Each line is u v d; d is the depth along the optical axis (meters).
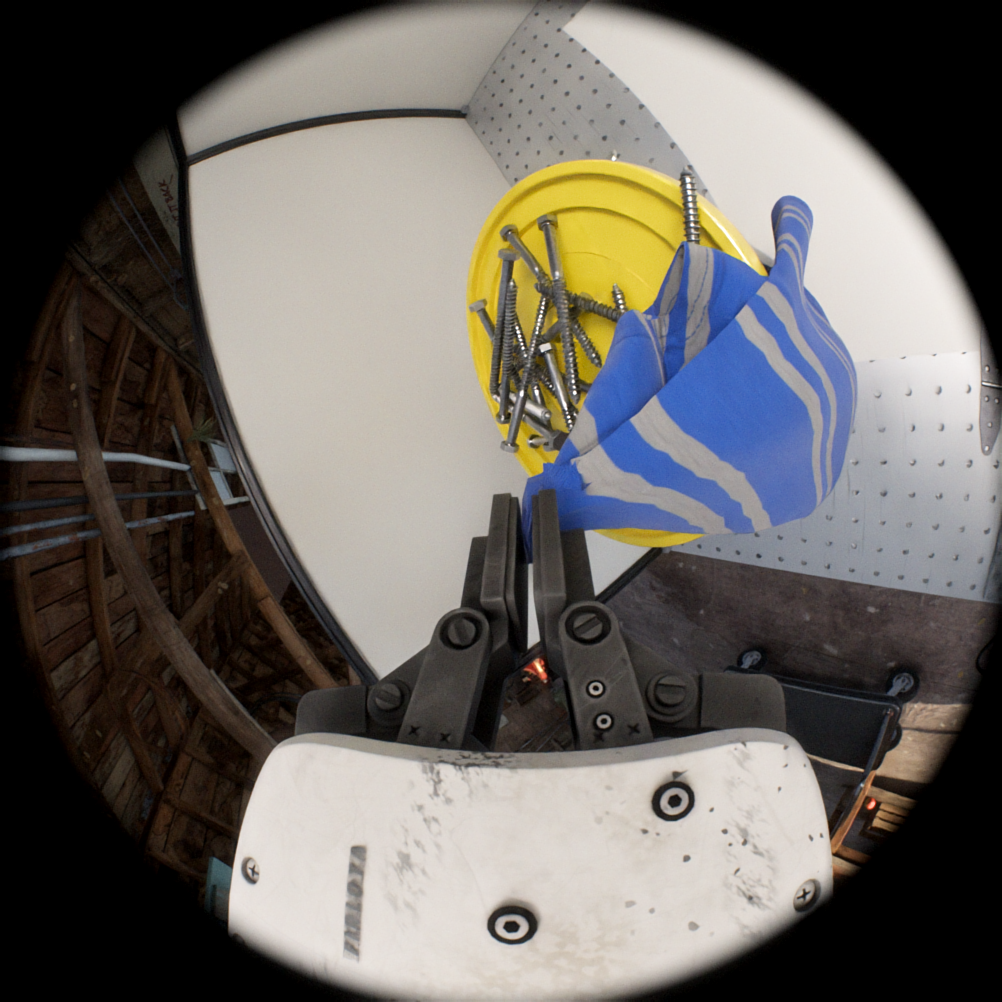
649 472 0.111
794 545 0.462
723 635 1.788
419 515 0.528
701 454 0.111
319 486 0.456
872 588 0.827
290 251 0.391
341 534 0.474
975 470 0.124
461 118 0.485
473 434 0.562
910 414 0.207
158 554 1.767
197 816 1.008
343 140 0.380
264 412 0.409
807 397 0.107
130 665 0.616
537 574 0.074
